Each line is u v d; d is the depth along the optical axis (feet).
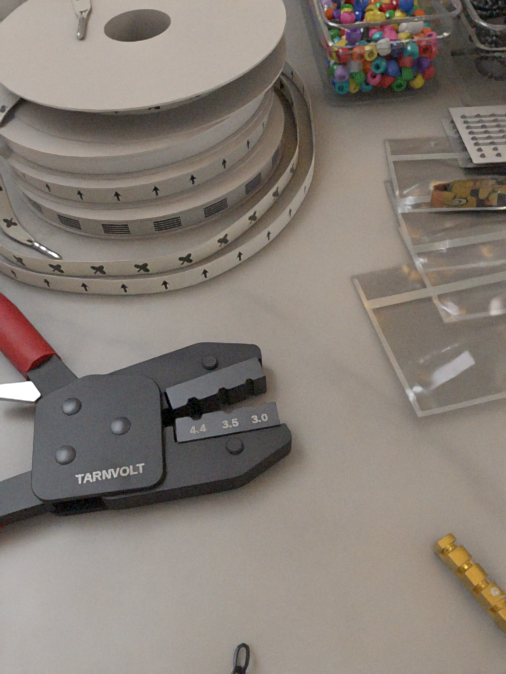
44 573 0.673
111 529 0.698
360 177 1.048
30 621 0.643
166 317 0.886
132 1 1.094
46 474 0.688
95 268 0.931
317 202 1.017
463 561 0.625
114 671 0.609
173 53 0.970
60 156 0.927
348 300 0.882
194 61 0.950
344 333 0.846
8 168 1.054
